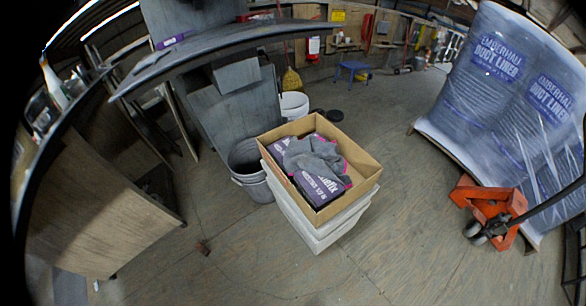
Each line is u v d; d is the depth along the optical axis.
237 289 0.828
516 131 0.742
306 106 1.193
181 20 0.493
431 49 2.776
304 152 0.596
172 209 0.897
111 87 0.645
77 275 0.558
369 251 0.985
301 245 0.992
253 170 1.138
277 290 0.847
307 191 0.520
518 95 0.679
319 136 0.686
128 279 0.722
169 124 1.278
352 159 0.658
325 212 0.478
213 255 0.916
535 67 0.472
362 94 1.953
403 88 2.190
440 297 0.822
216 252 0.928
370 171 0.605
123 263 0.692
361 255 0.972
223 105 0.712
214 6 0.544
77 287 0.501
